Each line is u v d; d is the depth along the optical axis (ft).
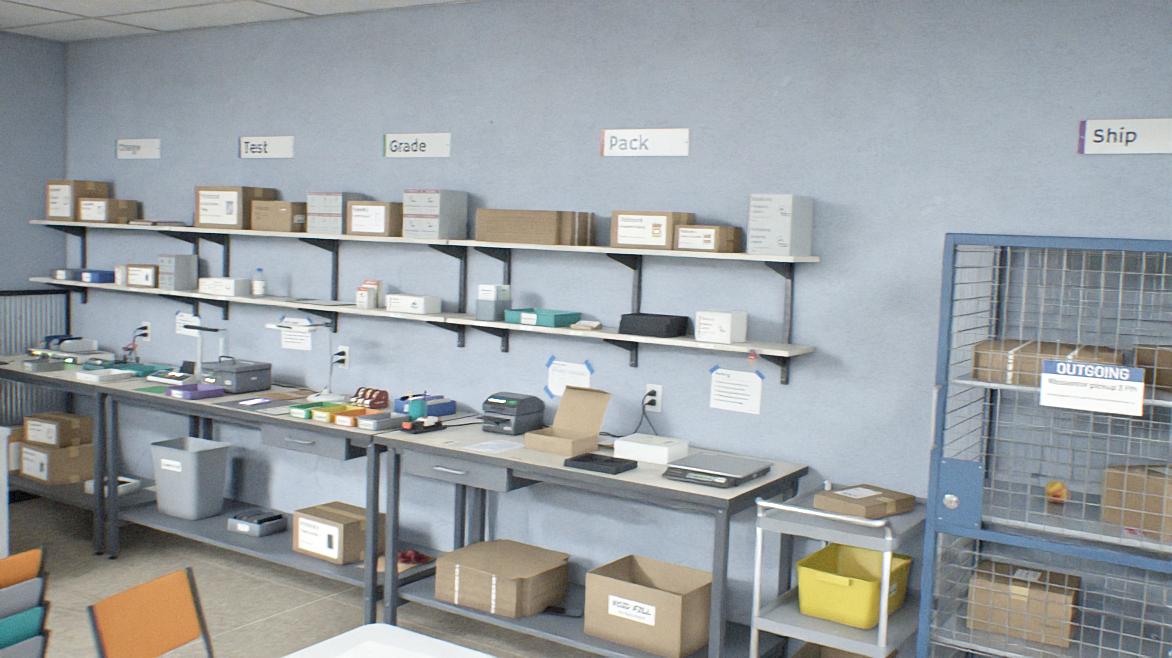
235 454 20.026
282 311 19.144
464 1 16.524
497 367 16.644
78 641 14.996
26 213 21.754
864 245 13.459
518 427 15.167
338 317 18.412
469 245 15.644
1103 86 11.925
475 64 16.556
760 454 14.365
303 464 19.067
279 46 18.825
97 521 18.712
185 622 9.986
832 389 13.782
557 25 15.718
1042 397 10.359
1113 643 11.207
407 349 17.613
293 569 18.409
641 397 15.298
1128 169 11.837
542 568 14.757
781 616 12.305
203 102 19.975
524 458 13.725
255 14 18.342
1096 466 12.171
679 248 13.935
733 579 14.678
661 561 14.430
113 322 21.806
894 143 13.191
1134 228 11.837
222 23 19.323
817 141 13.712
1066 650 10.964
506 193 16.373
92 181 21.095
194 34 20.008
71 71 22.109
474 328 15.856
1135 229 11.832
